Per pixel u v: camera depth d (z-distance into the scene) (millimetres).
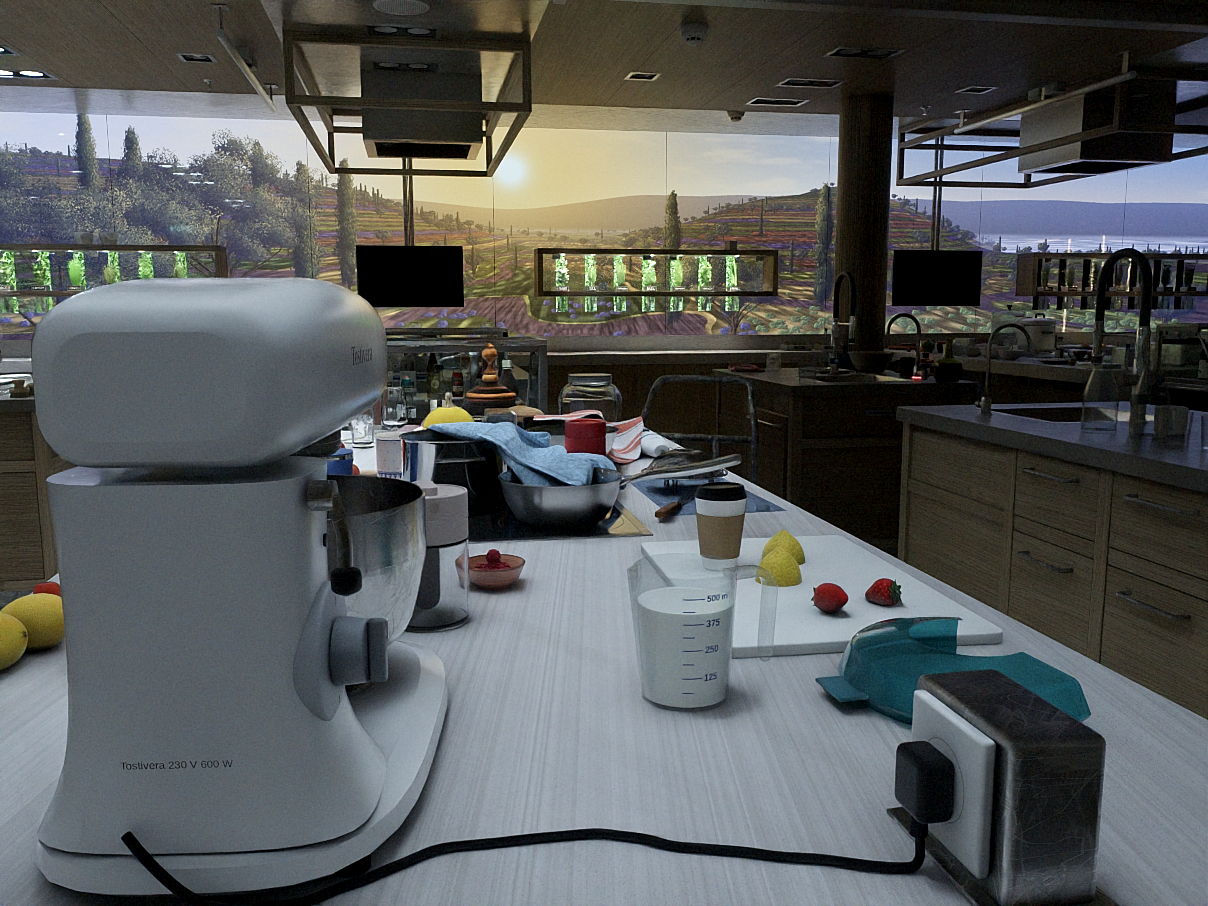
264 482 550
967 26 4374
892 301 7900
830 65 5078
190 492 542
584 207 7606
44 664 980
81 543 547
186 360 529
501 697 894
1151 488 2437
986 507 3151
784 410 4822
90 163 6937
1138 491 2481
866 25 4355
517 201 7508
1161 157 6038
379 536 753
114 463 541
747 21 4290
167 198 7060
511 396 2589
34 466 4112
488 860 631
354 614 751
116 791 569
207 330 528
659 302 7817
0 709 870
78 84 5470
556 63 5023
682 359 7485
